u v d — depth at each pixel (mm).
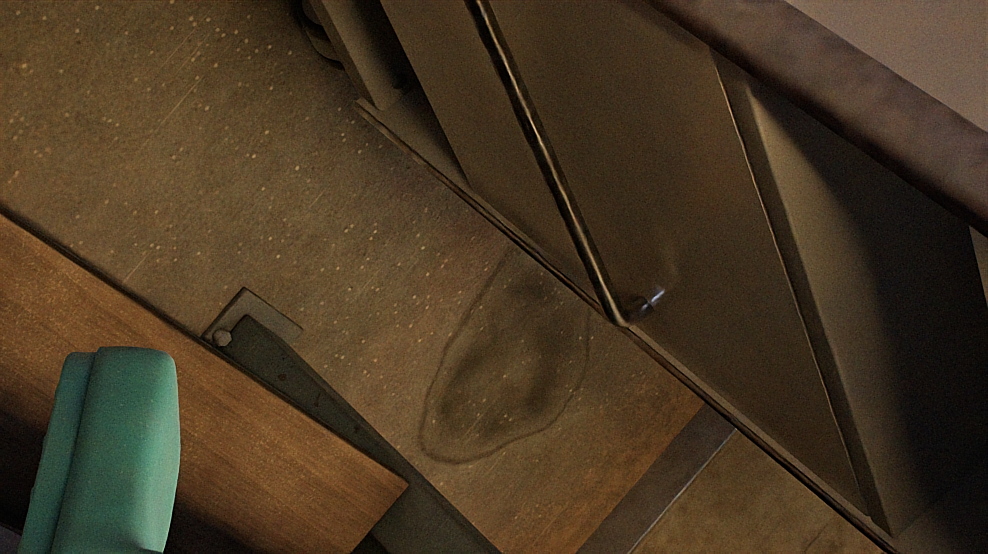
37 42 1517
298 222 1750
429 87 1415
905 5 936
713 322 1263
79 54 1543
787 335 1171
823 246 1078
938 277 1153
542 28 1152
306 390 1699
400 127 1561
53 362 1354
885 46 926
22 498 1397
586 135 1216
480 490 2066
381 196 1790
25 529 222
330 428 1552
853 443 1206
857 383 1160
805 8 951
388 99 1570
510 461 2070
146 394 240
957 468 1269
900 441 1216
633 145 1162
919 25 928
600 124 1183
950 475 1268
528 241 1469
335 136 1726
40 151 1566
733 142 1039
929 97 899
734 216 1110
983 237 885
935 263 1144
